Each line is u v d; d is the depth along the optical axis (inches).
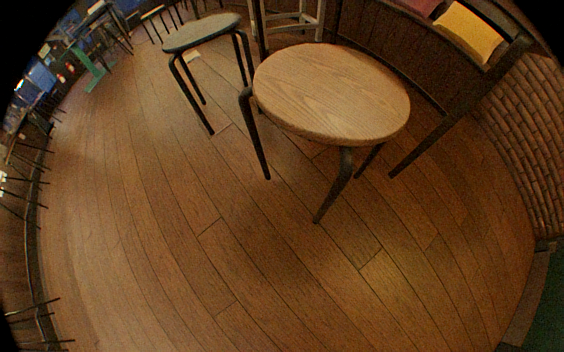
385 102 9.59
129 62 41.75
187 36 12.77
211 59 35.36
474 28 10.31
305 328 22.77
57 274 22.10
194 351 21.49
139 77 36.57
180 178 27.52
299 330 22.71
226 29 12.89
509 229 25.29
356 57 10.76
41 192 28.83
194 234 25.64
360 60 10.67
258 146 18.23
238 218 26.06
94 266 23.73
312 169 27.63
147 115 31.47
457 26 12.91
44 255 22.84
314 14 33.45
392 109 9.47
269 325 22.86
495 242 24.75
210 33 12.42
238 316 23.09
